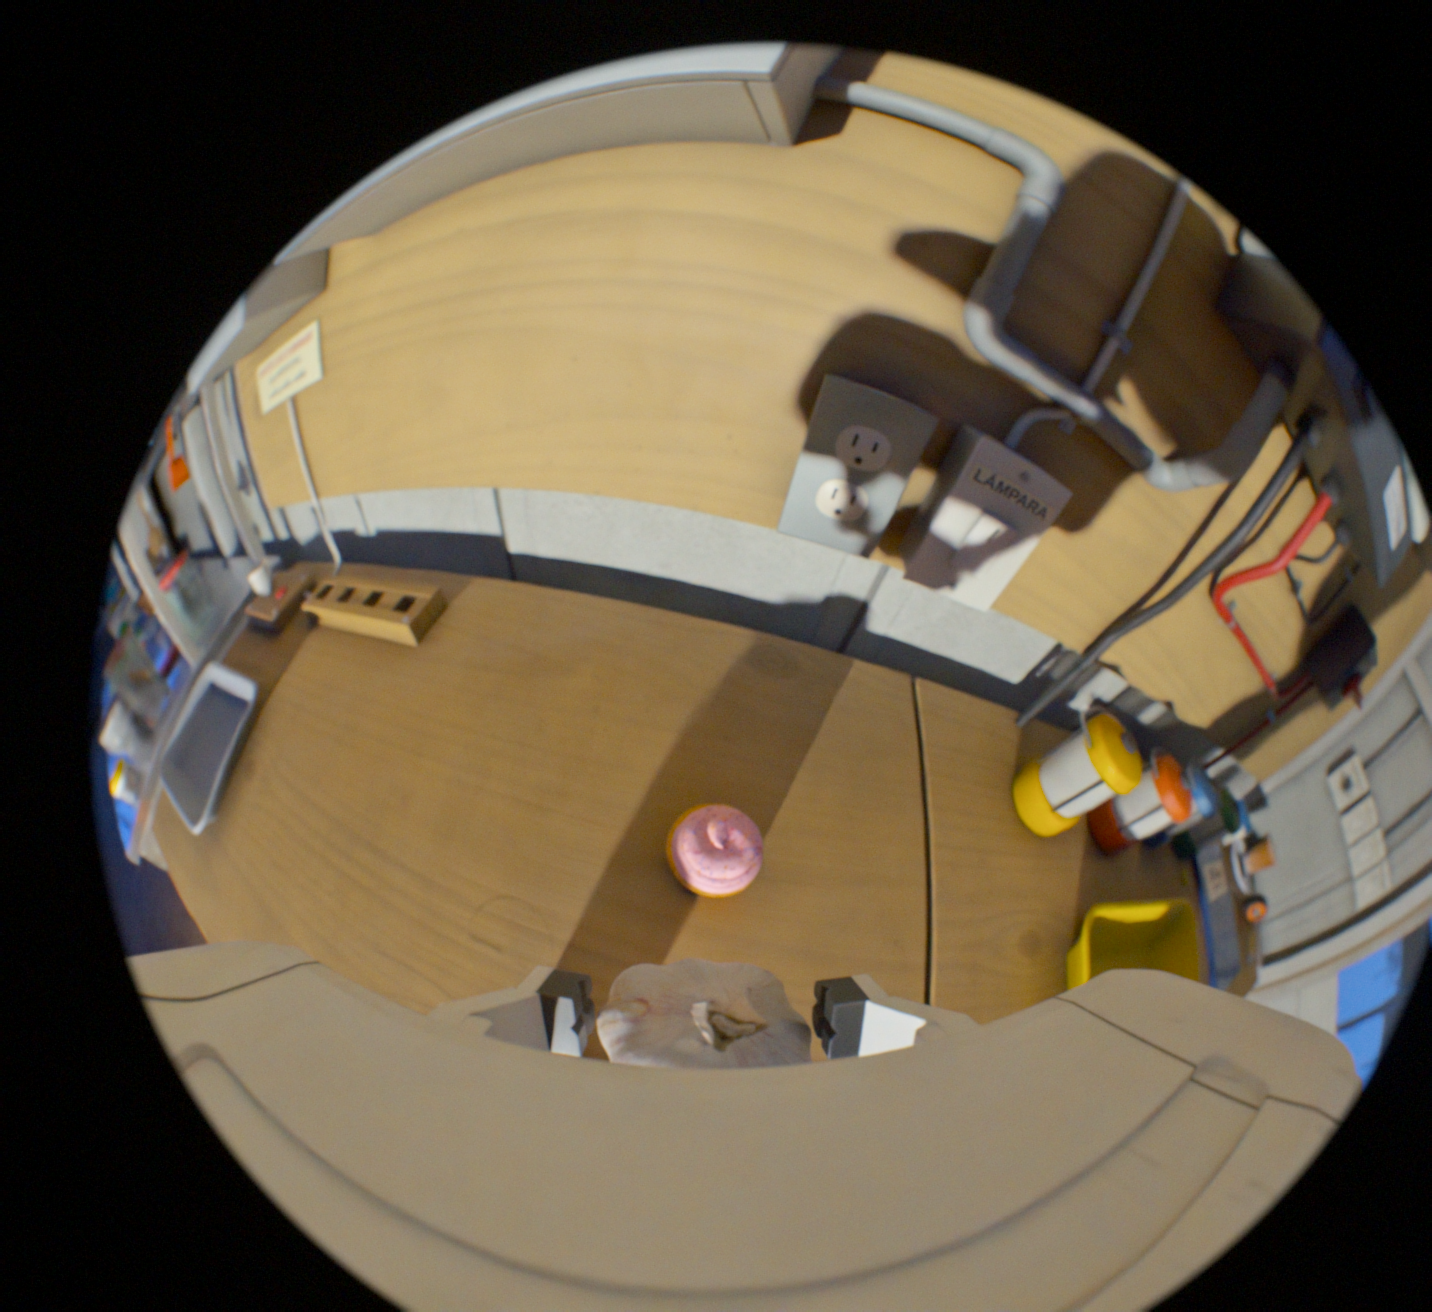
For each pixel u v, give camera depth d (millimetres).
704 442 237
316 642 244
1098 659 345
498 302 117
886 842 310
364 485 218
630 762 292
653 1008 79
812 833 299
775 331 165
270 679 198
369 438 176
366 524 322
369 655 264
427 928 182
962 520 219
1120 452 162
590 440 232
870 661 504
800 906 266
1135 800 321
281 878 134
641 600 456
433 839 214
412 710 256
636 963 219
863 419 180
